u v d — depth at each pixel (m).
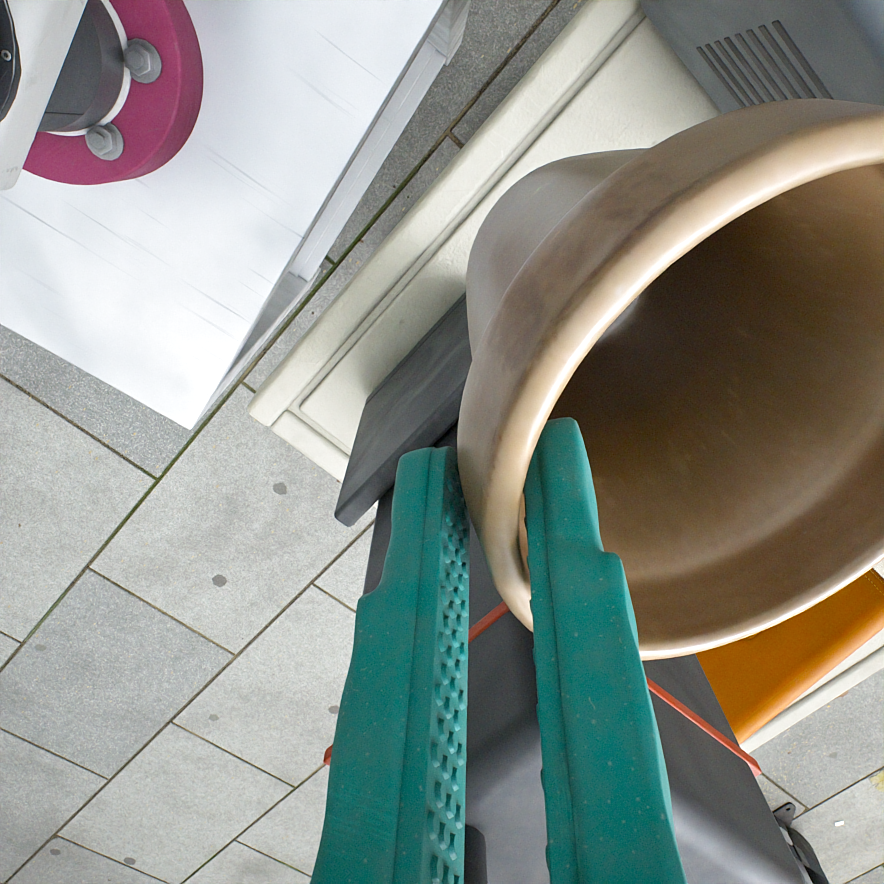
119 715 1.609
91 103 0.402
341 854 0.076
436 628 0.096
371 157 0.940
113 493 1.331
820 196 0.122
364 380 0.463
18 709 1.590
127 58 0.412
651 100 0.389
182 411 0.582
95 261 0.523
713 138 0.089
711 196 0.080
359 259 1.139
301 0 0.449
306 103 0.477
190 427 0.589
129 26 0.415
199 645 1.517
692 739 0.182
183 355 0.559
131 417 1.259
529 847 0.152
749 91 0.324
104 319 0.544
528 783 0.142
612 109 0.390
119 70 0.415
